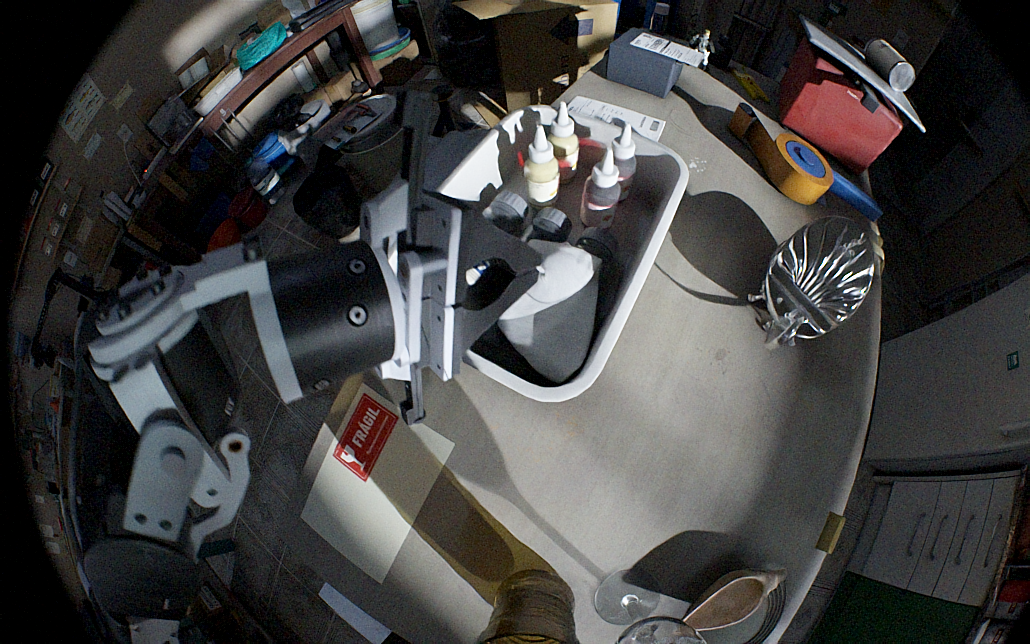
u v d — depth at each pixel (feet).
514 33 3.119
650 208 1.180
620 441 0.978
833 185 1.162
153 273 0.187
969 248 2.608
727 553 0.868
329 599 1.681
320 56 4.674
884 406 3.101
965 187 2.416
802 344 1.047
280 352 0.277
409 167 0.353
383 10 3.620
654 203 1.170
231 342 3.862
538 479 0.952
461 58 4.325
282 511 3.227
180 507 0.170
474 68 4.633
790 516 0.886
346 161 4.714
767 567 0.841
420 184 0.376
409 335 0.432
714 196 1.218
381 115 3.403
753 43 3.628
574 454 0.970
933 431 2.016
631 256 1.122
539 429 0.991
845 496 0.885
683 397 1.009
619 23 3.964
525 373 1.023
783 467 0.935
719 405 0.999
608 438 0.981
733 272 1.123
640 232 1.150
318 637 2.722
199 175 3.725
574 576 0.870
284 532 0.881
